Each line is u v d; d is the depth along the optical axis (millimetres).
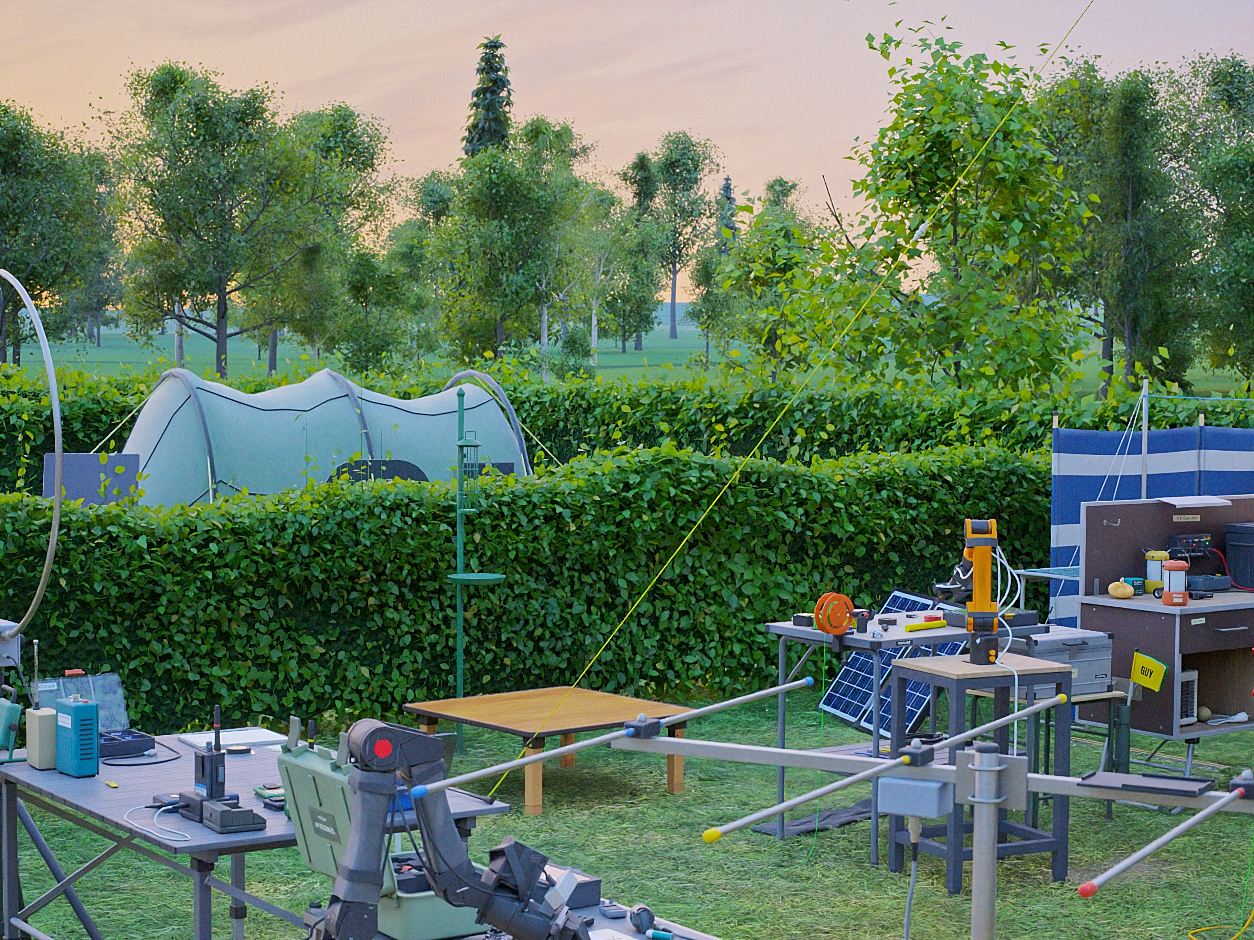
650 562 9935
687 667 10096
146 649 8596
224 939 6070
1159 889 6710
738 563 10172
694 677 10121
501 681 9528
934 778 2440
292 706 8983
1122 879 6870
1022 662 6891
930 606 9768
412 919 3774
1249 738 9422
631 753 9046
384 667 9232
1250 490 11560
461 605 8952
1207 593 8022
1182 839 7480
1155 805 8044
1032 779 2385
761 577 10273
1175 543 8336
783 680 7380
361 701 9170
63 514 8395
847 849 7302
